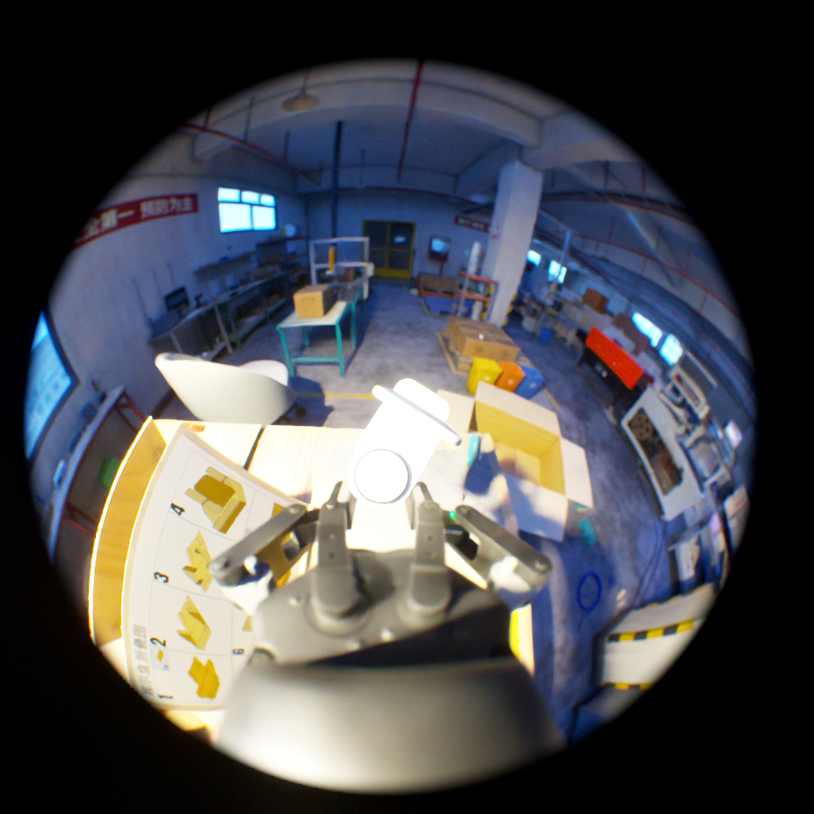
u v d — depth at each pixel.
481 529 0.080
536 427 1.340
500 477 0.505
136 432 1.076
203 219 1.086
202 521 0.192
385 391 0.118
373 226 5.910
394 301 3.995
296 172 2.288
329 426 1.605
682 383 0.796
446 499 0.459
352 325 2.209
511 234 1.832
